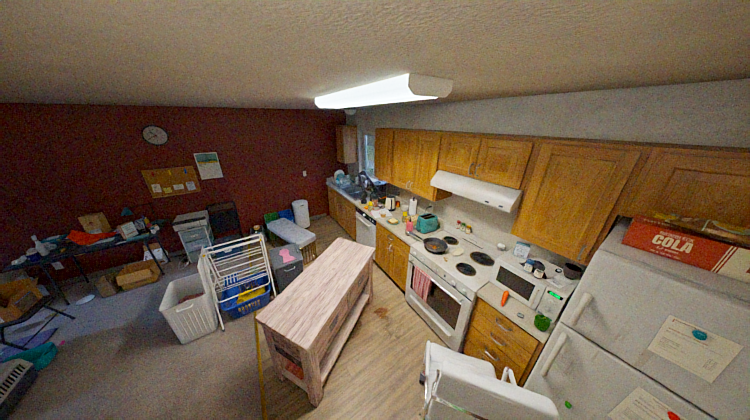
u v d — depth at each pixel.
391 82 0.883
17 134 2.247
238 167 3.502
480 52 0.535
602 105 1.268
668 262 0.840
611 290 0.889
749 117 0.911
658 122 1.111
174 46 0.487
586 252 1.227
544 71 0.755
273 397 1.677
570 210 1.253
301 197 4.309
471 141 1.708
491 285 1.669
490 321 1.586
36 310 1.973
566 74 0.808
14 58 0.581
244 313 2.356
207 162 3.242
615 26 0.384
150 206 2.941
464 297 1.703
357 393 1.700
